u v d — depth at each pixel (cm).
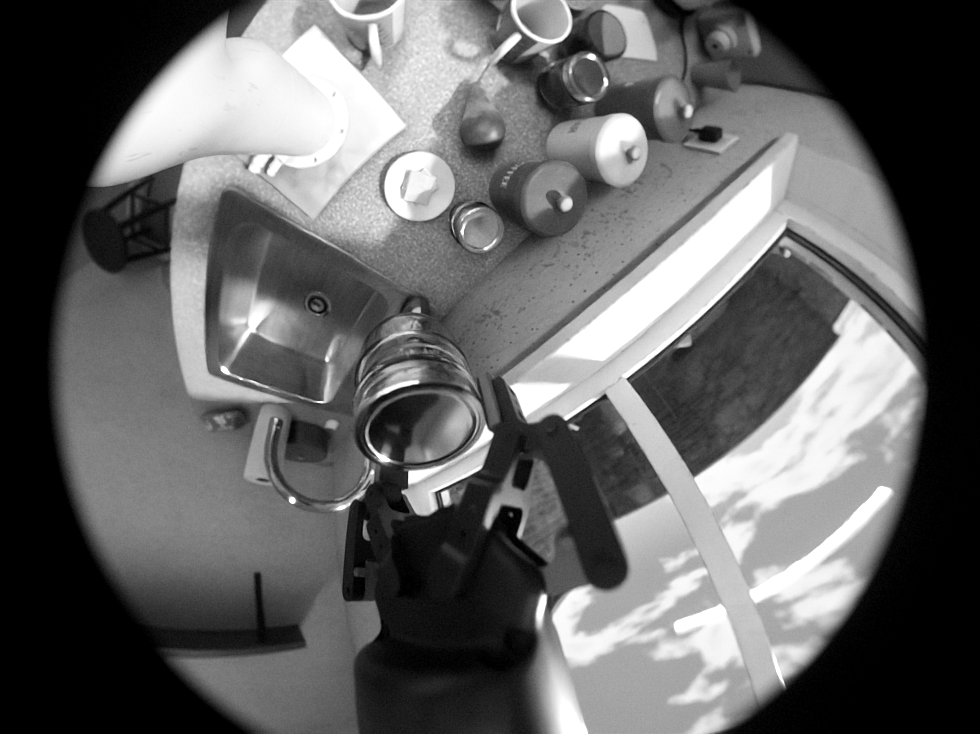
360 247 31.3
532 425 8.3
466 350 41.4
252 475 34.0
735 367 211.3
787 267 156.7
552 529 163.9
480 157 26.2
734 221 16.9
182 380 38.8
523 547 6.3
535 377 29.7
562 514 192.7
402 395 8.8
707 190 17.9
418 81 14.8
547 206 23.2
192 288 19.2
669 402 271.4
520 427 8.6
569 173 20.4
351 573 7.0
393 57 11.1
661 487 236.8
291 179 17.8
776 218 15.9
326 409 58.2
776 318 171.1
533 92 18.8
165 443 25.8
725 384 217.5
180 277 16.5
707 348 249.1
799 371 134.7
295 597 33.6
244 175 14.1
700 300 26.1
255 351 44.0
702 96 15.4
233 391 39.0
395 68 12.5
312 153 15.7
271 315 45.1
